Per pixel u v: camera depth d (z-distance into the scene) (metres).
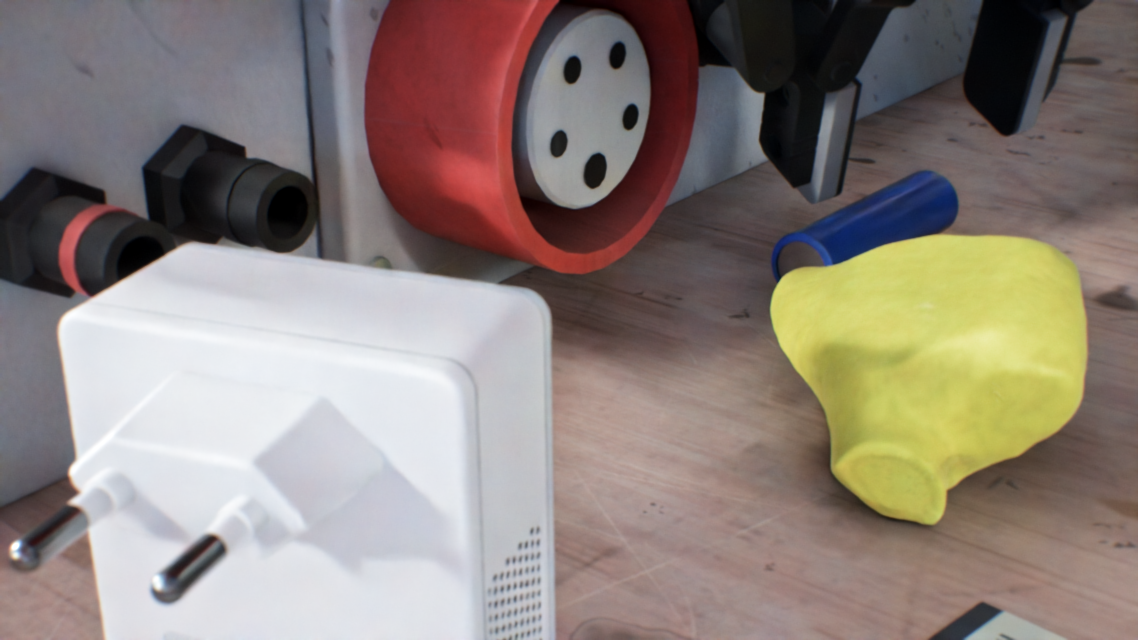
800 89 0.362
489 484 0.207
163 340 0.209
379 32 0.344
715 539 0.301
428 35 0.336
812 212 0.466
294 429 0.196
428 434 0.199
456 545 0.204
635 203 0.377
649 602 0.282
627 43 0.356
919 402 0.299
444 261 0.381
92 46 0.304
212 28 0.325
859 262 0.345
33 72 0.295
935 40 0.580
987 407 0.299
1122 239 0.443
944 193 0.435
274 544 0.193
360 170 0.351
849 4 0.343
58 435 0.321
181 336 0.207
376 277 0.223
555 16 0.344
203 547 0.182
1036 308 0.303
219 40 0.327
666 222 0.460
